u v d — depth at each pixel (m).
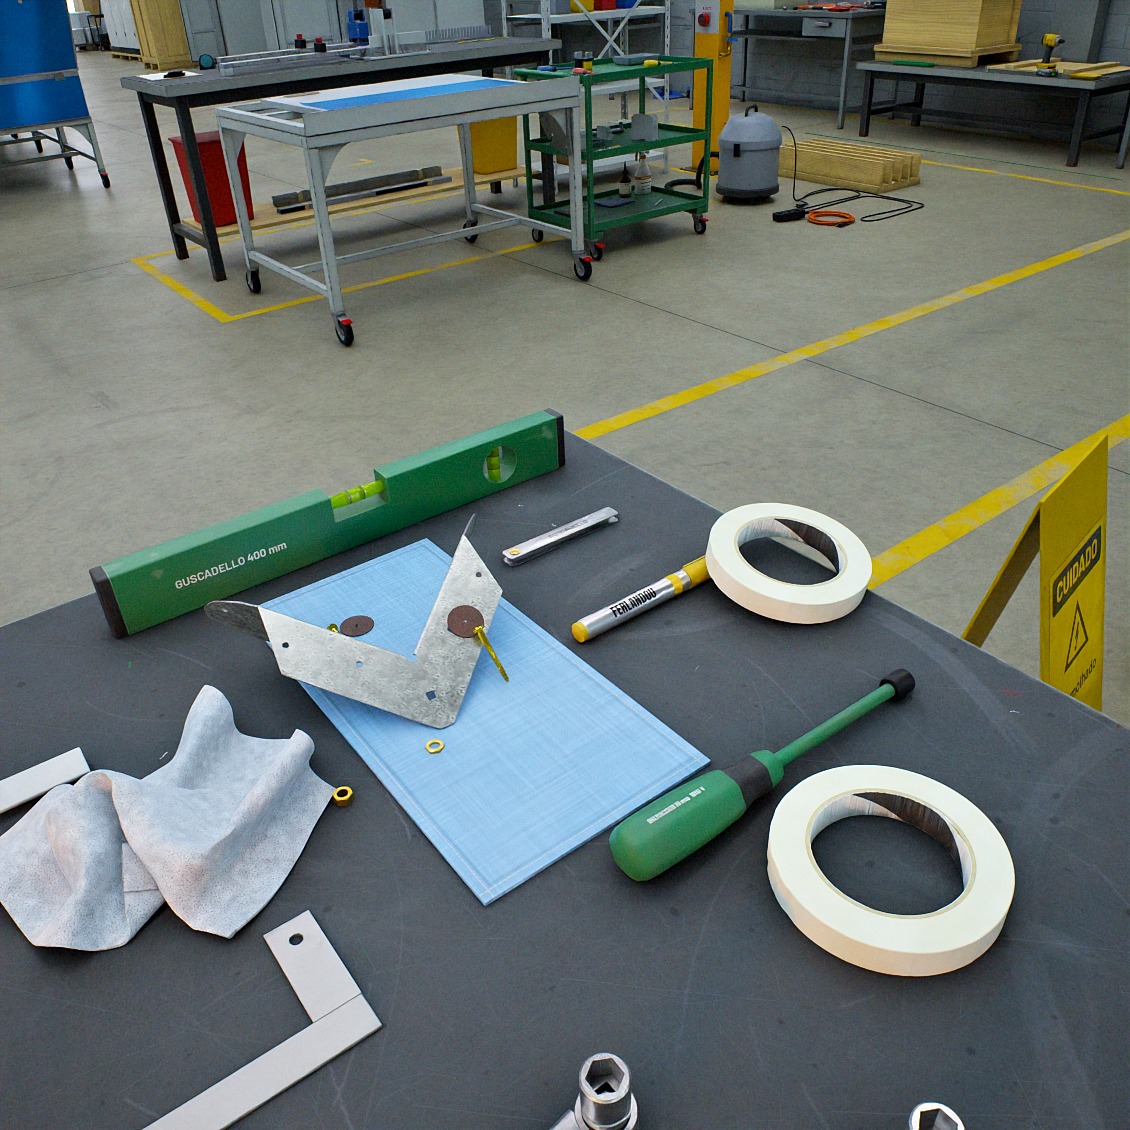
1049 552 1.354
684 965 0.439
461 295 4.118
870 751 0.548
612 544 0.749
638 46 9.589
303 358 3.561
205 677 0.632
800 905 0.443
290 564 0.732
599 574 0.714
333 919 0.468
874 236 4.639
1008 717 0.566
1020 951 0.435
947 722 0.565
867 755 0.545
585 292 4.075
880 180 5.358
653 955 0.444
